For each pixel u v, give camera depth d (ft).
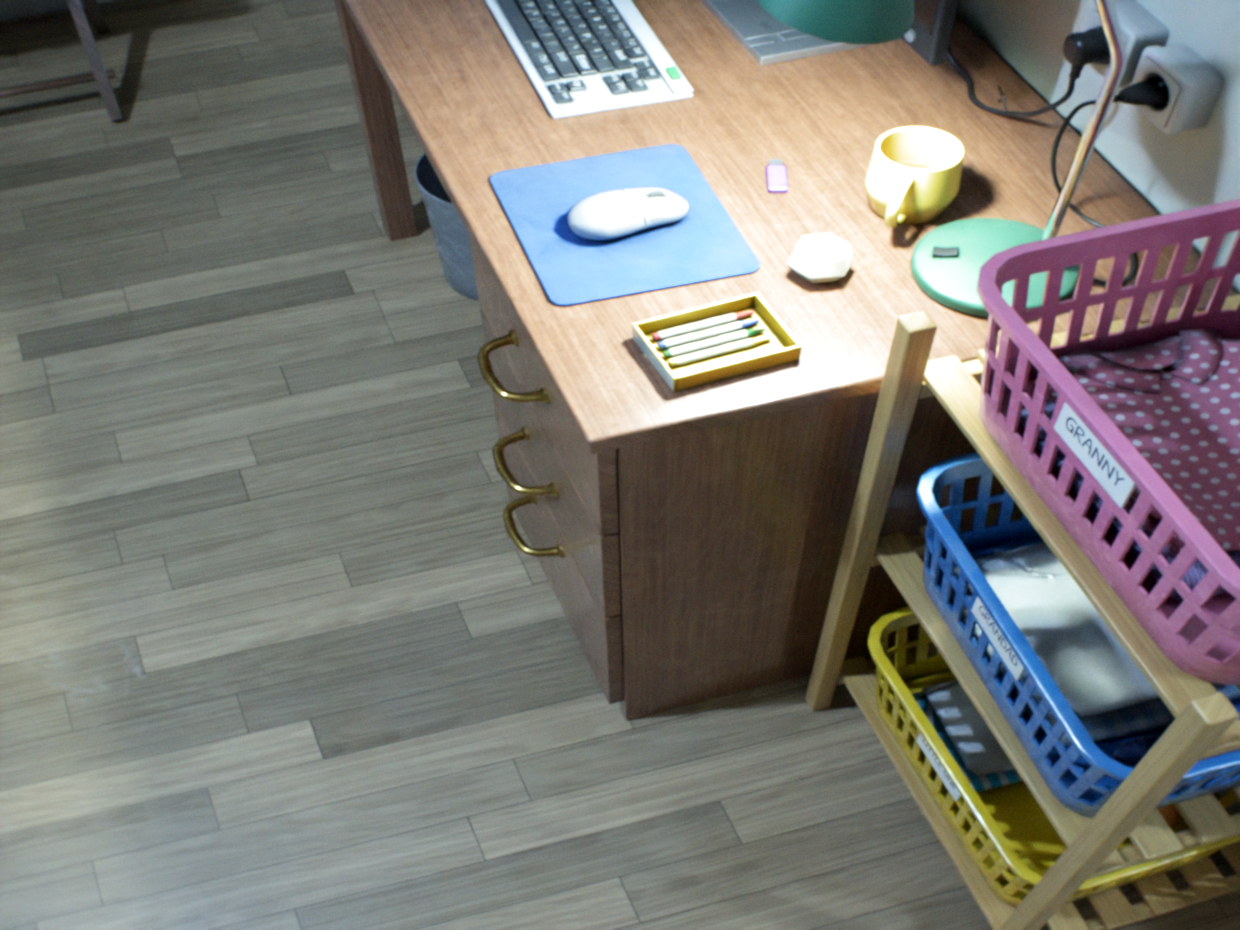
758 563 5.436
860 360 4.534
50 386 7.643
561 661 6.581
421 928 5.804
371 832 6.066
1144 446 3.860
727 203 4.994
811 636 6.159
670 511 4.922
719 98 5.361
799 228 4.913
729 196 5.017
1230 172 4.616
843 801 6.141
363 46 7.085
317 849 6.019
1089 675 4.699
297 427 7.452
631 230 4.813
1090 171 5.096
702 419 4.405
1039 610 4.874
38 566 6.921
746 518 5.112
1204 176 4.746
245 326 7.904
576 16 5.625
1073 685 4.669
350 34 7.001
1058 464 3.980
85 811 6.126
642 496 4.787
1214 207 3.899
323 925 5.812
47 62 9.449
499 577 6.868
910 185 4.689
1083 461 3.590
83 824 6.089
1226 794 5.926
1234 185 4.622
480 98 5.372
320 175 8.686
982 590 4.412
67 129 8.999
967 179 5.069
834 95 5.370
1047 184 5.052
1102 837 4.035
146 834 6.061
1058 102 4.967
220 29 9.651
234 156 8.808
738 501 4.993
